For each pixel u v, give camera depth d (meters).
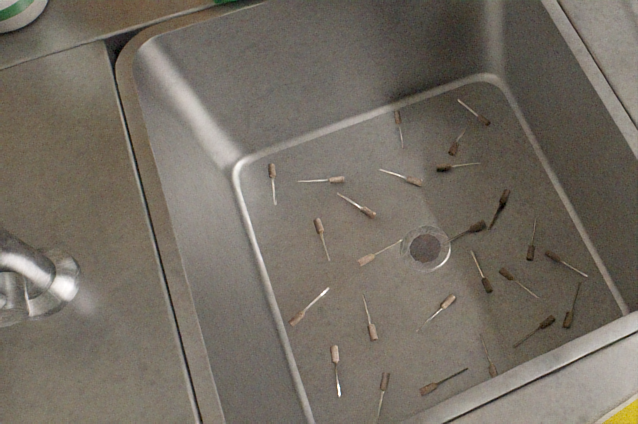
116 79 0.542
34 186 0.494
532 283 0.668
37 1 0.556
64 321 0.452
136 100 0.533
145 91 0.557
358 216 0.691
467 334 0.642
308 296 0.651
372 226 0.687
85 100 0.529
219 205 0.627
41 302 0.447
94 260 0.472
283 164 0.713
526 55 0.681
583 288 0.669
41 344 0.444
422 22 0.680
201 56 0.597
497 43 0.734
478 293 0.661
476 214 0.699
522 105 0.746
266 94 0.663
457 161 0.725
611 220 0.625
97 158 0.507
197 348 0.449
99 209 0.489
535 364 0.456
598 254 0.682
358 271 0.665
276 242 0.674
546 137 0.710
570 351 0.461
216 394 0.437
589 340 0.465
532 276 0.671
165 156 0.537
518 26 0.674
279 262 0.665
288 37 0.623
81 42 0.554
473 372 0.626
